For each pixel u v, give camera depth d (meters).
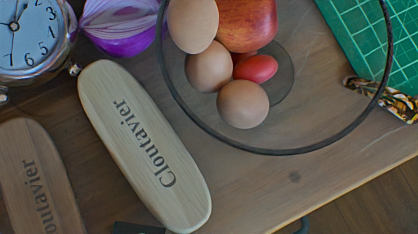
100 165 0.549
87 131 0.555
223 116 0.513
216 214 0.547
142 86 0.524
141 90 0.519
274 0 0.507
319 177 0.561
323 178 0.561
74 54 0.571
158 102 0.567
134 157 0.506
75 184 0.544
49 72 0.522
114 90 0.518
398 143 0.574
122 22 0.537
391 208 1.457
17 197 0.494
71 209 0.494
